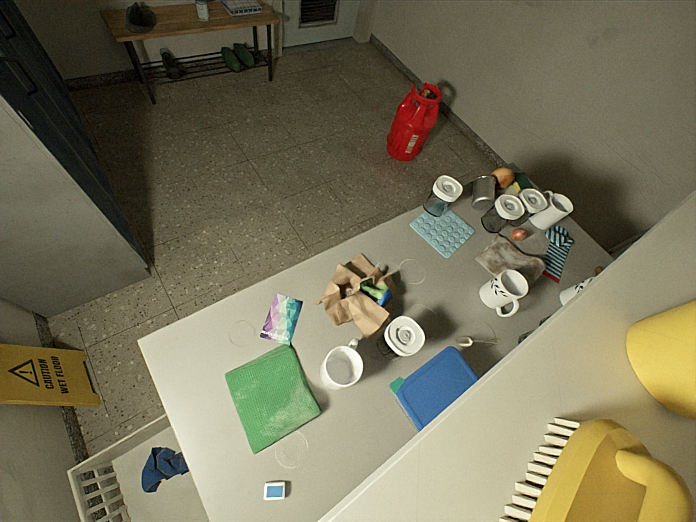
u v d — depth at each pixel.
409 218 0.957
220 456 0.590
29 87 1.035
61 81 1.860
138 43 2.112
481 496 0.233
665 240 0.414
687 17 1.464
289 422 0.615
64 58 1.964
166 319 1.542
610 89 1.797
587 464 0.213
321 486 0.598
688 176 1.687
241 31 2.411
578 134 2.020
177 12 2.005
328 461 0.619
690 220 0.446
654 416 0.291
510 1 2.015
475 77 2.418
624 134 1.831
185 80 2.378
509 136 2.396
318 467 0.611
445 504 0.227
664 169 1.754
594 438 0.225
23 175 0.899
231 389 0.642
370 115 2.597
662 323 0.295
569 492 0.204
